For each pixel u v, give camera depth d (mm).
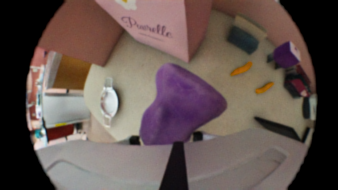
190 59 178
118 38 224
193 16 77
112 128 232
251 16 113
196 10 72
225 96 170
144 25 110
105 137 1209
